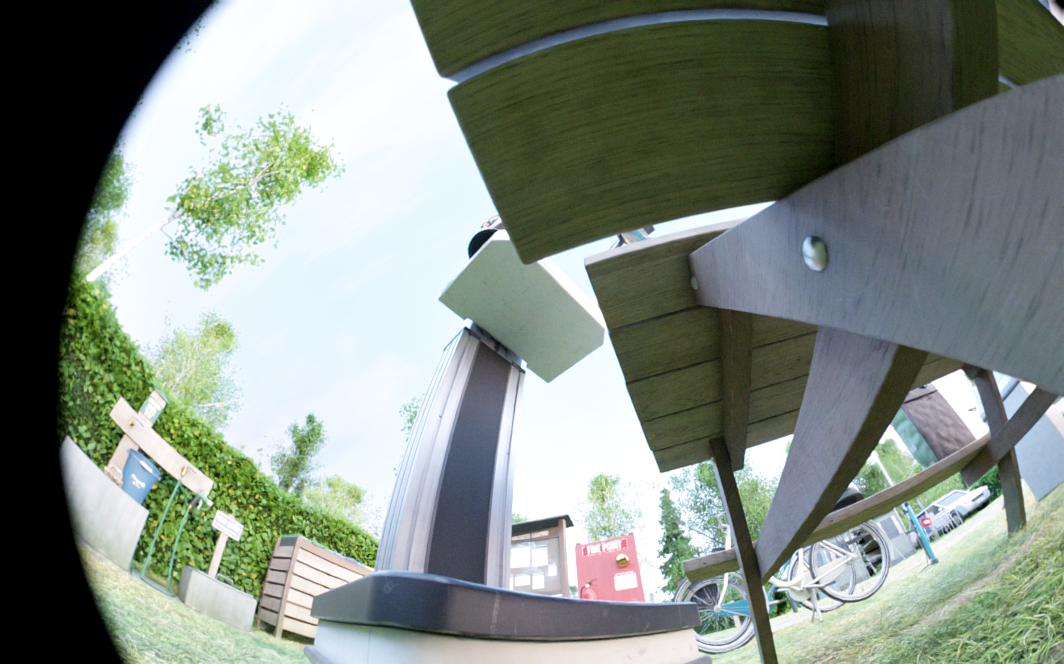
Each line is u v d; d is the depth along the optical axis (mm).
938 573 1042
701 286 465
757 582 790
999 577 375
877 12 54
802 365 738
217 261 1514
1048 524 421
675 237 483
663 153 148
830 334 238
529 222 166
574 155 142
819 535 938
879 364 184
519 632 162
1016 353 55
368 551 2655
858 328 141
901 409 1085
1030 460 889
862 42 75
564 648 192
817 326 651
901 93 77
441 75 95
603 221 173
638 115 131
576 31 98
